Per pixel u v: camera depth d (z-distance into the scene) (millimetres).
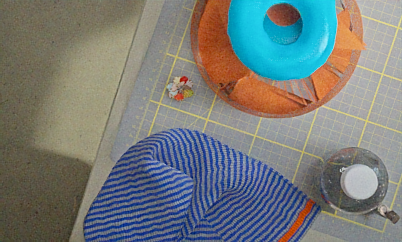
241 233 917
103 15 1681
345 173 790
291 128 925
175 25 932
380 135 925
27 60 1675
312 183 921
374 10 934
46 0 1683
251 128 925
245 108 926
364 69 930
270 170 918
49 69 1674
